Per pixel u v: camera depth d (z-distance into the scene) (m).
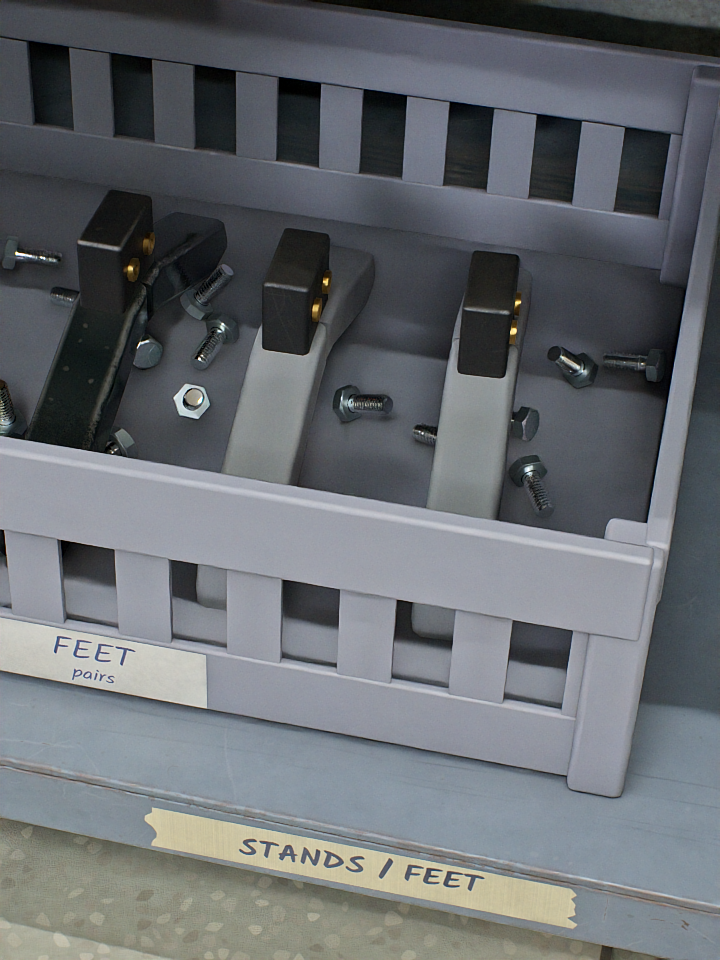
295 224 0.937
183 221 0.892
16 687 0.731
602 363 0.863
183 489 0.651
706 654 0.755
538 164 0.995
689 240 0.895
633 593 0.639
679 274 0.907
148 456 0.814
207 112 1.020
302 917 0.809
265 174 0.934
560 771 0.703
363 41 0.881
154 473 0.652
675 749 0.721
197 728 0.720
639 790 0.706
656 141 1.015
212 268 0.897
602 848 0.687
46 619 0.710
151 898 0.814
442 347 0.873
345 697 0.702
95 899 0.812
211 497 0.651
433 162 0.912
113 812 0.712
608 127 0.882
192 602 0.755
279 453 0.763
